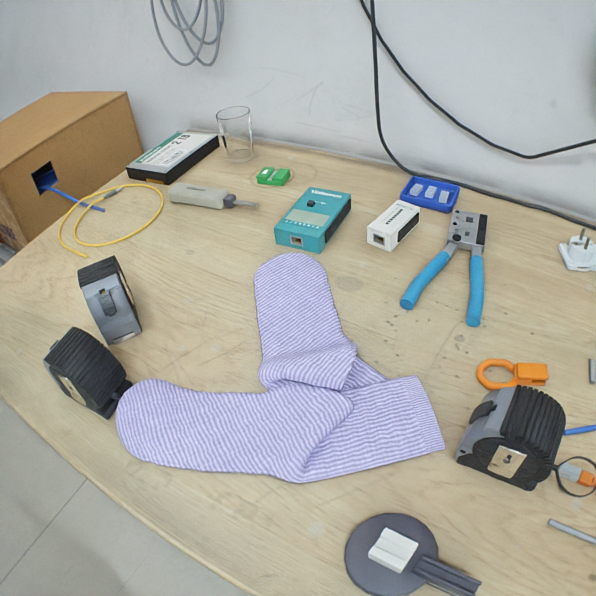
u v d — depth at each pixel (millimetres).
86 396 407
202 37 688
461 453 359
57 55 961
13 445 1284
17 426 1339
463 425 398
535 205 618
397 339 477
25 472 1212
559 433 313
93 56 903
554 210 608
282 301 523
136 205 713
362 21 584
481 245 551
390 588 289
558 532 310
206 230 642
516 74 524
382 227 570
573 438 370
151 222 672
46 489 1173
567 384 412
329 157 763
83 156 817
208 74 791
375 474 374
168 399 421
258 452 391
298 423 396
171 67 820
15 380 472
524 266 538
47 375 476
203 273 577
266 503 362
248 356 478
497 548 311
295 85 720
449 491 354
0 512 1104
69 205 828
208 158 802
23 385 467
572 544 299
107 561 1018
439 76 587
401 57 596
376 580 295
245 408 427
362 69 641
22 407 444
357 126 717
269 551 331
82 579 974
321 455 386
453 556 313
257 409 425
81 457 400
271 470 378
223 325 511
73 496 1159
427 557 293
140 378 466
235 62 743
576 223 591
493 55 523
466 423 399
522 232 585
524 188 631
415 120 656
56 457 1255
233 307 530
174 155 771
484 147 625
